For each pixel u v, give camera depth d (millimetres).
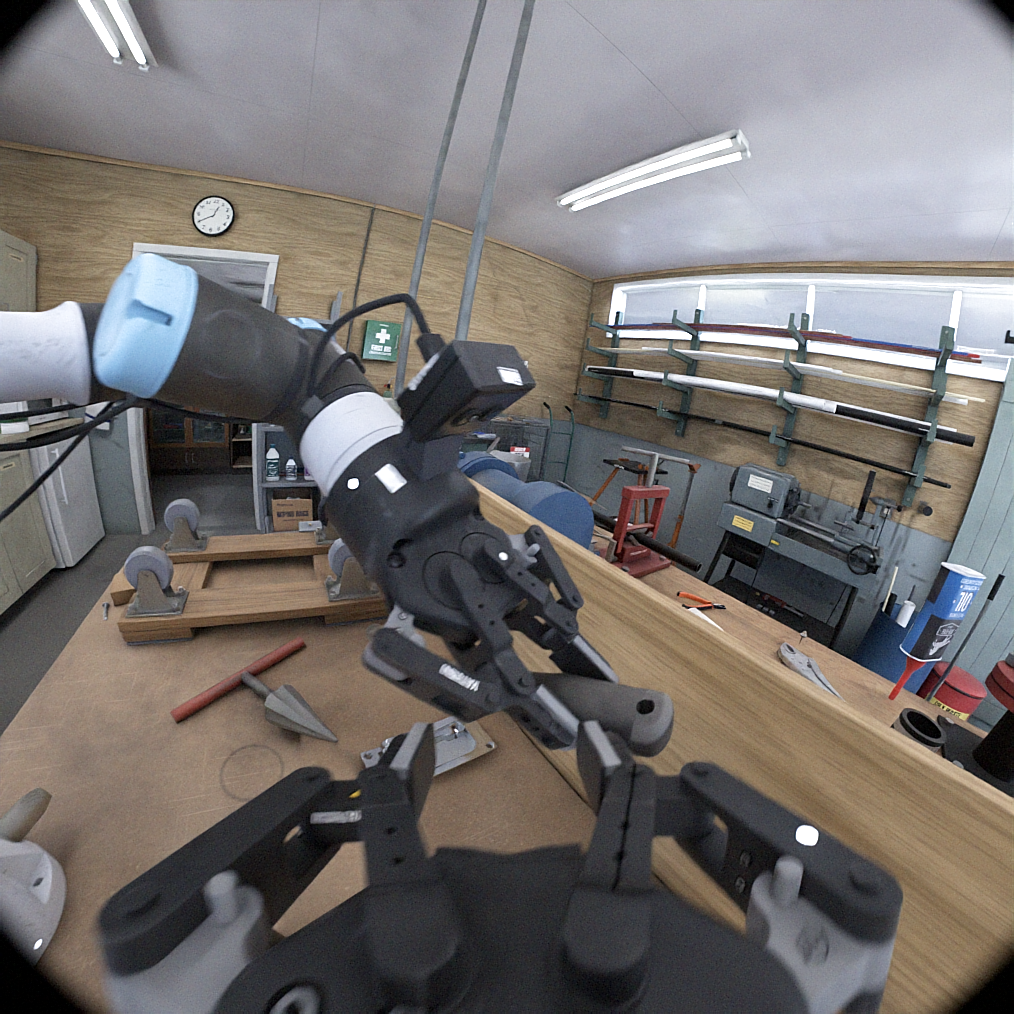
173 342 99
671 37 640
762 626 652
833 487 1836
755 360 2033
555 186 1793
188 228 1498
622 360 3304
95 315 114
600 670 175
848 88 584
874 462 1529
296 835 62
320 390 173
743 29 543
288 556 659
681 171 1291
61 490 1193
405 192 1990
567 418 3901
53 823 129
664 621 252
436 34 731
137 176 1182
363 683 434
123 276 88
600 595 308
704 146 1084
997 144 480
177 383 112
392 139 1373
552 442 3885
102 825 147
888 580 1515
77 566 1319
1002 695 233
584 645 182
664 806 70
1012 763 209
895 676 1127
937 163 657
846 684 455
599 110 1063
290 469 2196
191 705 288
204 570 528
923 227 970
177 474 3114
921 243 1069
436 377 130
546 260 3123
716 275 2375
